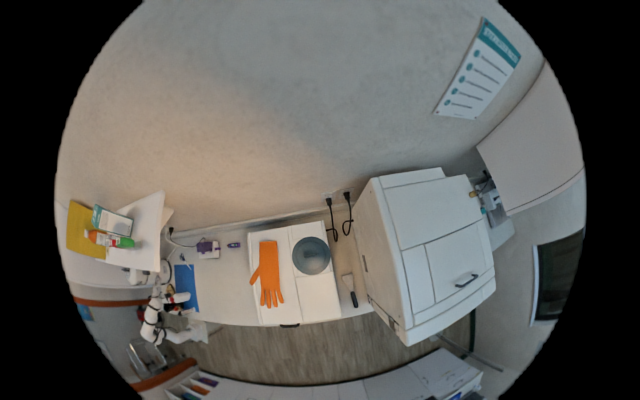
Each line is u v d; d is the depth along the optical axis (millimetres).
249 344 1283
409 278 354
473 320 1122
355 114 271
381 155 434
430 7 66
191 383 661
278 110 234
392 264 382
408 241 390
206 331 754
